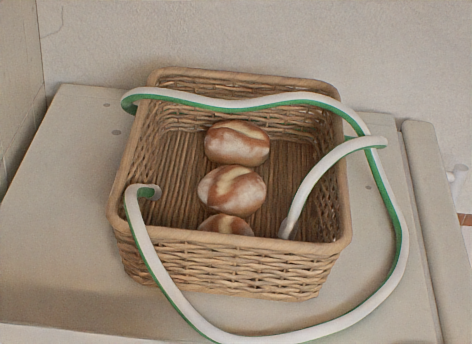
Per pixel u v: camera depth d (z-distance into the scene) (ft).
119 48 3.709
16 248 2.807
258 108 2.906
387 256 2.862
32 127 3.764
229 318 2.578
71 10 3.600
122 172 2.649
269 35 3.568
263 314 2.599
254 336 2.439
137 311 2.585
